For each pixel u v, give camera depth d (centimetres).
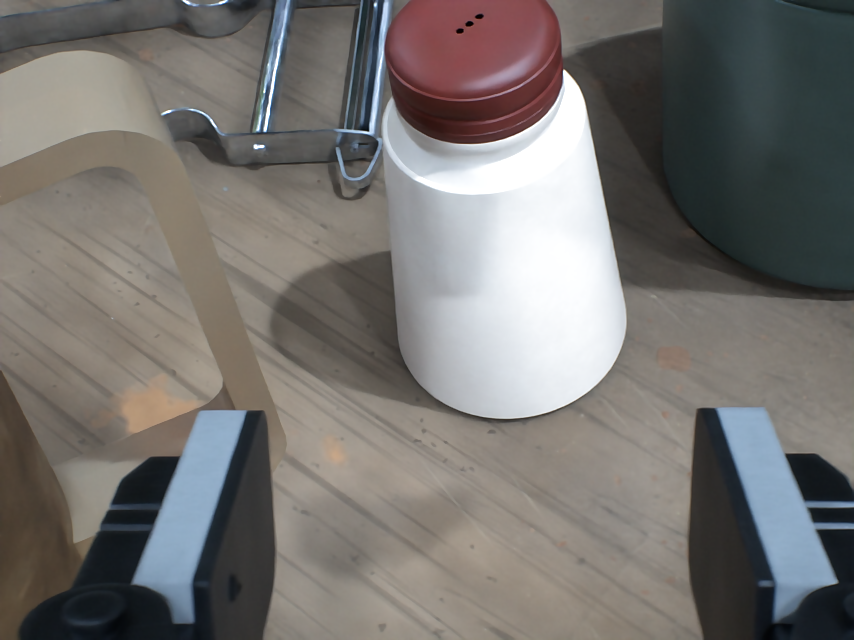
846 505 14.5
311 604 36.8
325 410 40.2
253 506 15.2
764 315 40.1
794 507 13.7
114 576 13.6
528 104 32.1
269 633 36.4
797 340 39.5
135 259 44.3
